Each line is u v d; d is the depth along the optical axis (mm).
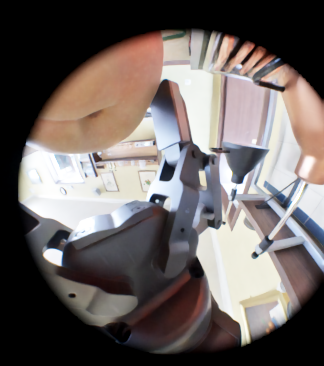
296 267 177
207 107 1384
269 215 361
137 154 1798
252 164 295
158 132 57
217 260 1248
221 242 1315
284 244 213
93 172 1998
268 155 520
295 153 334
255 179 510
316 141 76
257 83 84
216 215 74
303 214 300
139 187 2204
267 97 418
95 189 2078
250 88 1011
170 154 59
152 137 1659
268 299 354
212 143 1694
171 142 52
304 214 296
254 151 255
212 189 67
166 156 62
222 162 1642
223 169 1706
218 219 77
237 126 1327
